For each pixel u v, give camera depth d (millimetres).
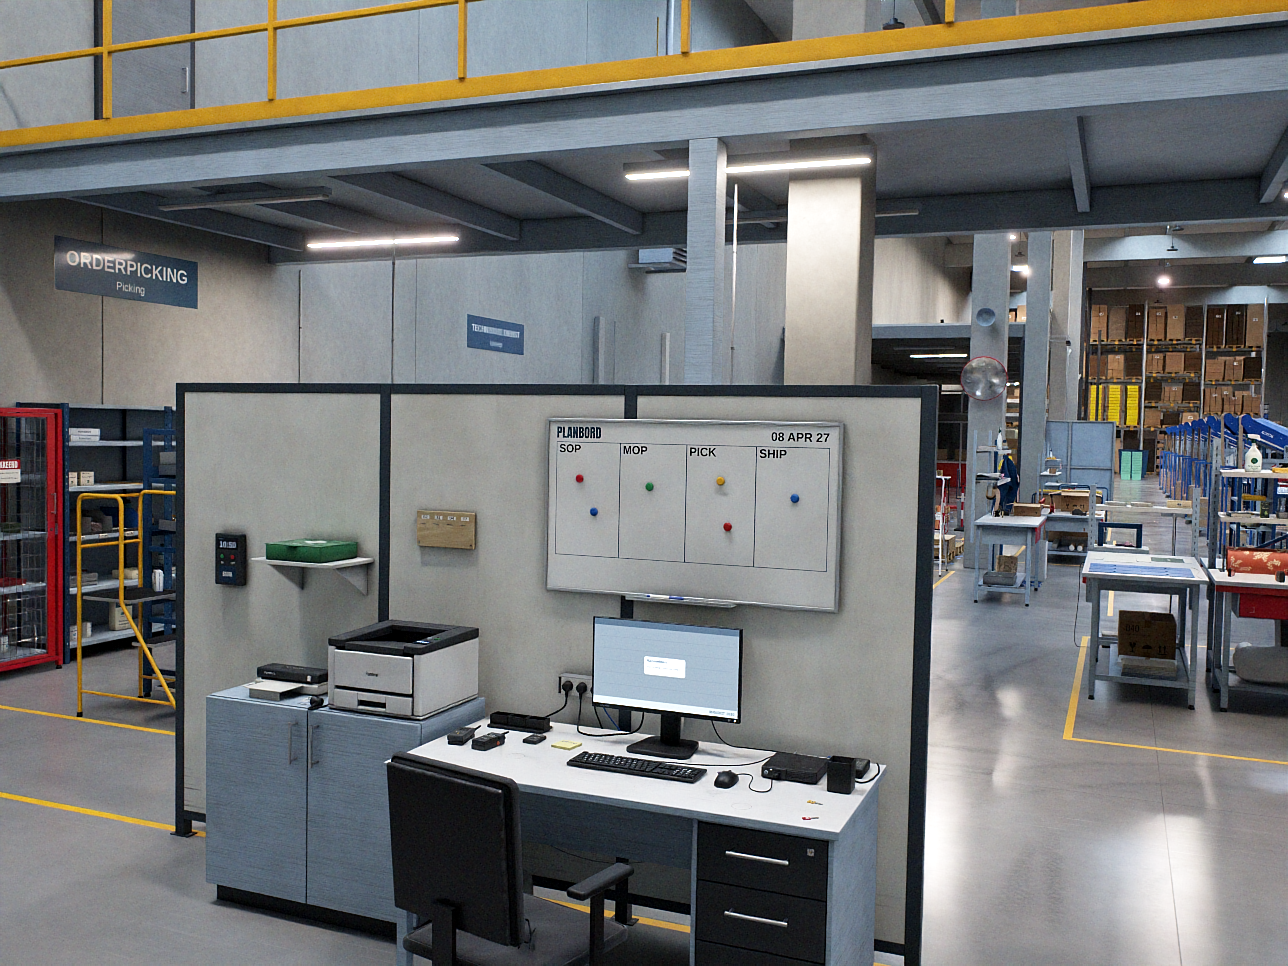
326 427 4692
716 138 6029
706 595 4072
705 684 3843
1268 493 13787
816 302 7074
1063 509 17459
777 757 3728
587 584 4249
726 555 4038
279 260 11100
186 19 10009
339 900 4123
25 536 8173
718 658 3822
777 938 3263
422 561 4538
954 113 5565
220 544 4876
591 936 2964
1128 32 5196
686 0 6002
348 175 7847
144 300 9764
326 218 9458
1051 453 23357
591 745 3967
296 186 8856
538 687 4359
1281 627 8452
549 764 3733
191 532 4985
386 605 4608
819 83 5811
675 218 9533
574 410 4261
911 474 3798
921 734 3813
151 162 7507
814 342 7088
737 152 7499
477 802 2811
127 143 7584
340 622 4699
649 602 4172
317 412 4707
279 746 4203
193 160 7373
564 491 4272
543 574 4334
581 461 4241
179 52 9949
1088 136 6929
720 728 4085
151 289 9830
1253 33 5068
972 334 15800
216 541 4884
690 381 6132
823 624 3929
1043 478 16921
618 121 6238
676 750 3872
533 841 4244
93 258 9267
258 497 4838
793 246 7117
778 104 5896
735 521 4021
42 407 8864
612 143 6256
